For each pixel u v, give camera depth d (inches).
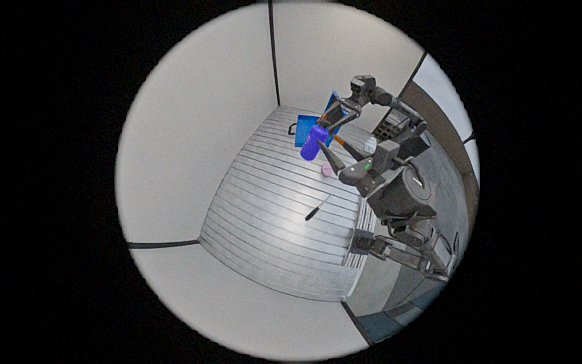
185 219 12.65
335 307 10.39
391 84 12.85
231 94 14.31
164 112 4.66
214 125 14.55
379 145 4.30
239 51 8.43
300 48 13.22
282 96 30.05
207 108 11.29
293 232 19.13
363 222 18.67
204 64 5.52
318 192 21.86
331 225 19.31
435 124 83.56
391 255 8.76
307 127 29.23
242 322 3.99
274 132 28.18
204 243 16.07
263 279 14.54
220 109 14.00
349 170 7.10
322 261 16.86
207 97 10.07
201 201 16.78
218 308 4.41
